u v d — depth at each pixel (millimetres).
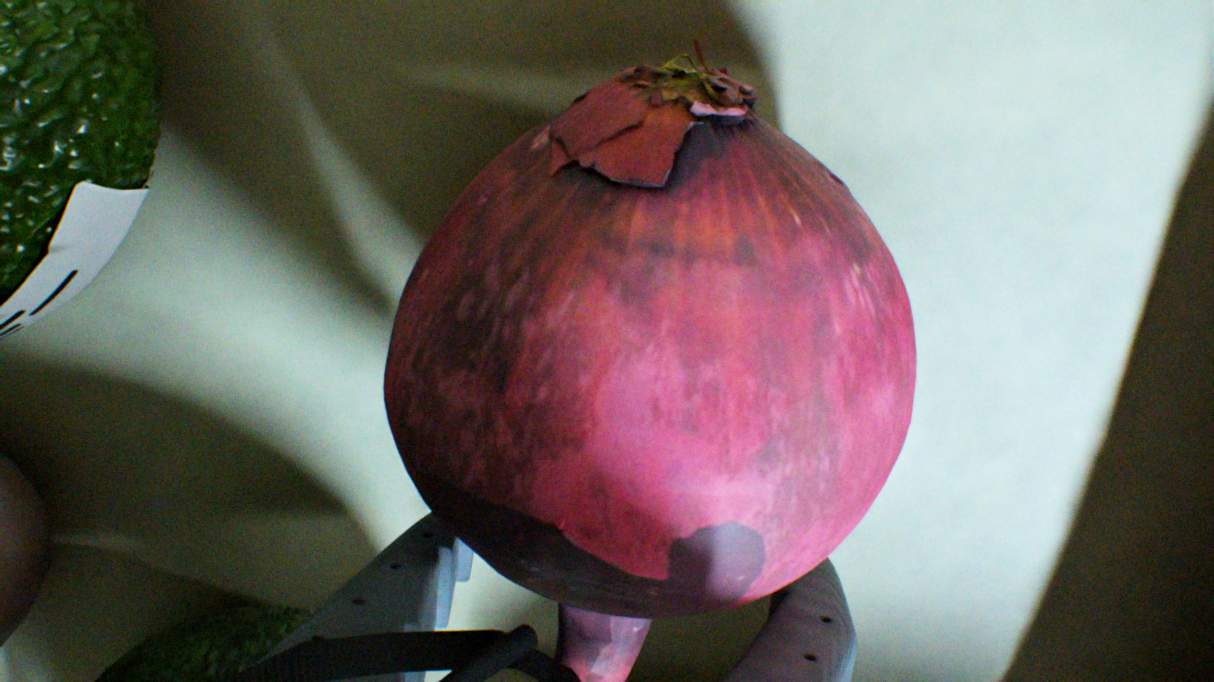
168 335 256
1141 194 240
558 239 183
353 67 236
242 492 267
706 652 277
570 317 179
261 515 269
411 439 194
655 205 182
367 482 265
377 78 237
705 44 233
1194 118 235
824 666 201
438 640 173
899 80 234
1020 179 240
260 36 235
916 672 277
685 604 193
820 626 209
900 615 272
